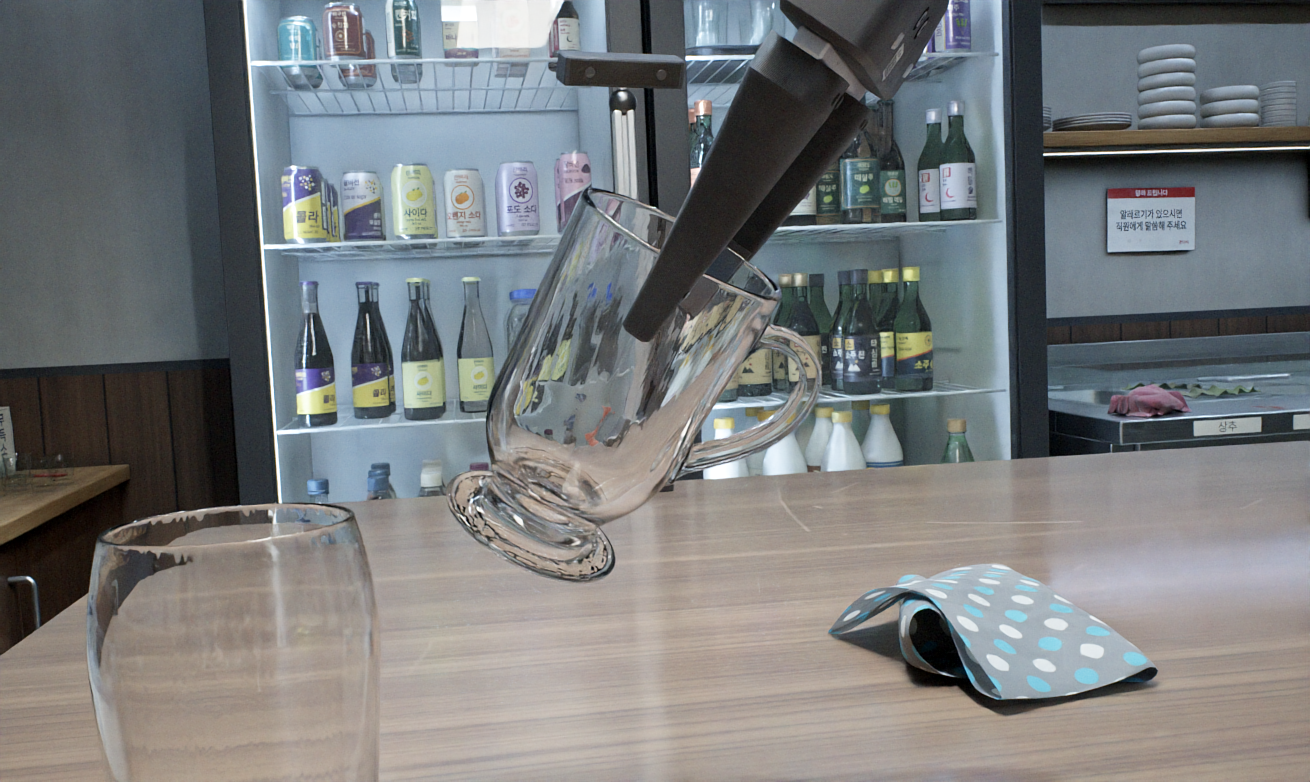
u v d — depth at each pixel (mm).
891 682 592
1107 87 2734
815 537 954
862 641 664
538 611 760
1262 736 502
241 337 1854
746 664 631
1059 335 2760
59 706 612
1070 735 512
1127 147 2521
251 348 1857
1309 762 473
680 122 1936
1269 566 793
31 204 2394
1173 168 2774
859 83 455
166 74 2416
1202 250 2801
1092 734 512
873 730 528
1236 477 1150
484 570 887
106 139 2407
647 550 932
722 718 552
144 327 2445
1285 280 2840
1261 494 1055
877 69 376
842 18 342
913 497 1118
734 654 650
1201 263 2803
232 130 1829
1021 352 2058
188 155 2434
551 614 751
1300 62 2805
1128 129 2750
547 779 489
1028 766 481
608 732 540
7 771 525
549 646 681
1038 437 2074
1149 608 705
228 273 1844
